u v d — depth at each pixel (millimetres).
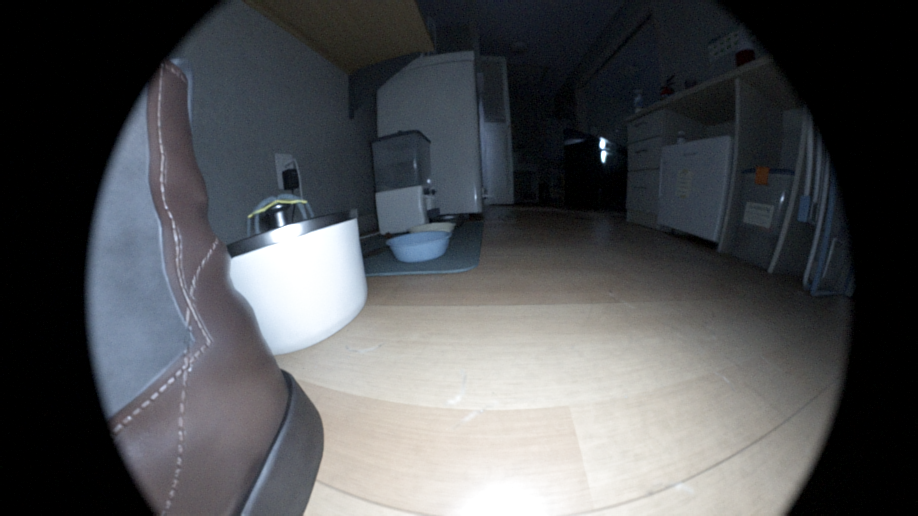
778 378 61
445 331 191
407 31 385
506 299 241
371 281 317
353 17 264
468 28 1238
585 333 173
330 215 158
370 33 354
